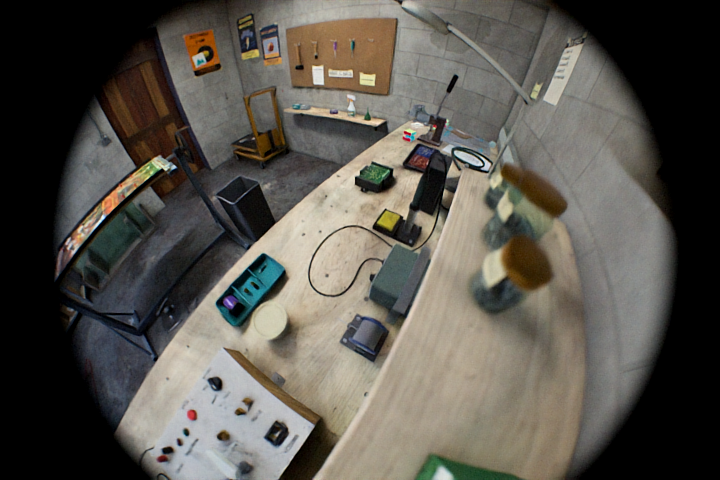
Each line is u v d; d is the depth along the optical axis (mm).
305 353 372
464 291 190
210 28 1049
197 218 1755
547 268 123
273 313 373
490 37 713
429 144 1014
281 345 377
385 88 1397
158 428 194
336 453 101
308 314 425
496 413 116
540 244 240
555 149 377
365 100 1590
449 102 1256
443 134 1146
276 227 572
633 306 93
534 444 90
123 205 543
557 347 147
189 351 330
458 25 749
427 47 984
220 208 1856
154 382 258
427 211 639
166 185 1939
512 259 128
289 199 1964
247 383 267
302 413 264
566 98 318
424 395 131
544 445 87
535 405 114
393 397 130
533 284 116
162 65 981
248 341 371
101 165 853
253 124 1803
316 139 2268
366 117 1597
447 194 725
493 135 1259
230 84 1833
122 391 619
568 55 268
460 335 162
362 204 652
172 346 325
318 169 2330
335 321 420
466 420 116
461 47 872
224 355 289
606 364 100
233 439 201
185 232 1629
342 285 474
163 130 1527
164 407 232
